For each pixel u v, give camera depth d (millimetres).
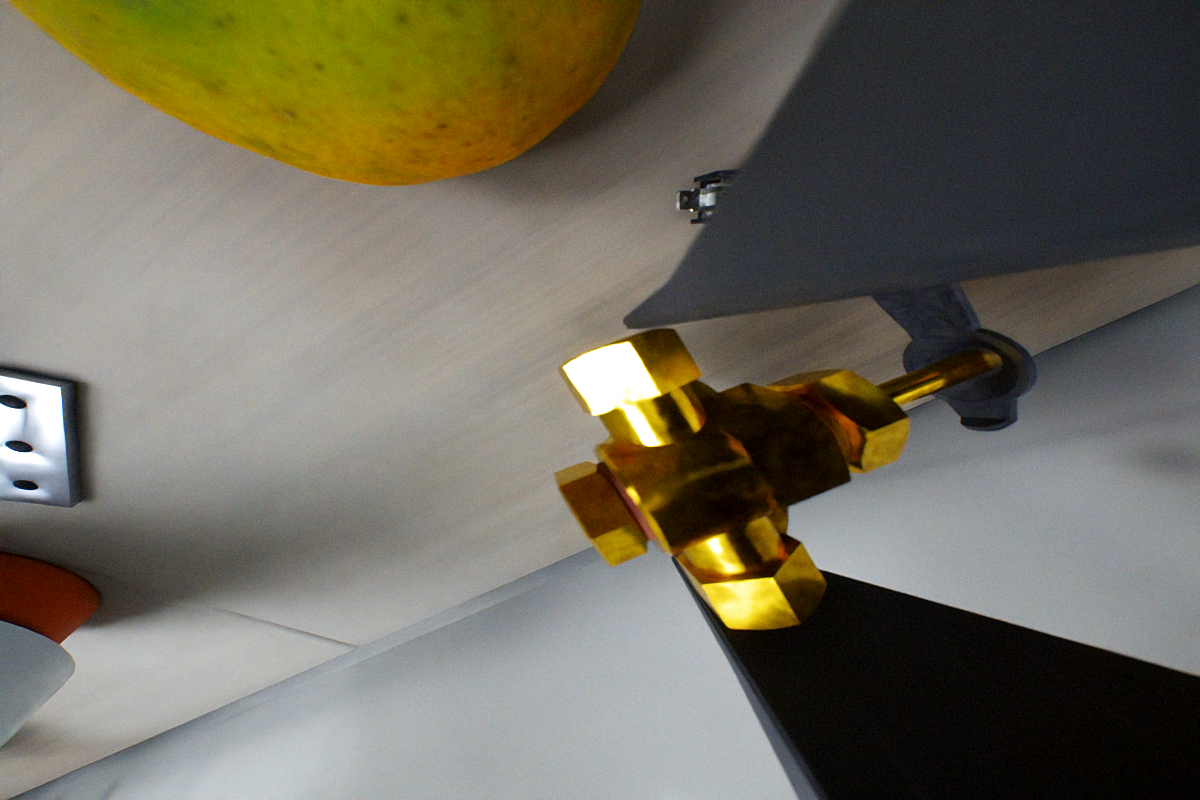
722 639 69
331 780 167
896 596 72
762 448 58
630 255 107
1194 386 123
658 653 141
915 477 144
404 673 194
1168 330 140
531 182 94
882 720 53
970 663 58
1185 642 86
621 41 55
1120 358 141
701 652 134
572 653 157
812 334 130
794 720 54
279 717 214
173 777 219
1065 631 96
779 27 83
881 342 135
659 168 96
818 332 129
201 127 54
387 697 187
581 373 61
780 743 54
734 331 125
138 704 217
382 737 171
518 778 132
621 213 101
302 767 180
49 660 130
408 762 156
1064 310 137
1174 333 138
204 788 200
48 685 131
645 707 129
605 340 122
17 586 136
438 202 95
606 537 58
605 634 157
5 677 119
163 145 82
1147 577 97
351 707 194
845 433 63
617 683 140
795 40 85
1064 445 128
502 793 130
